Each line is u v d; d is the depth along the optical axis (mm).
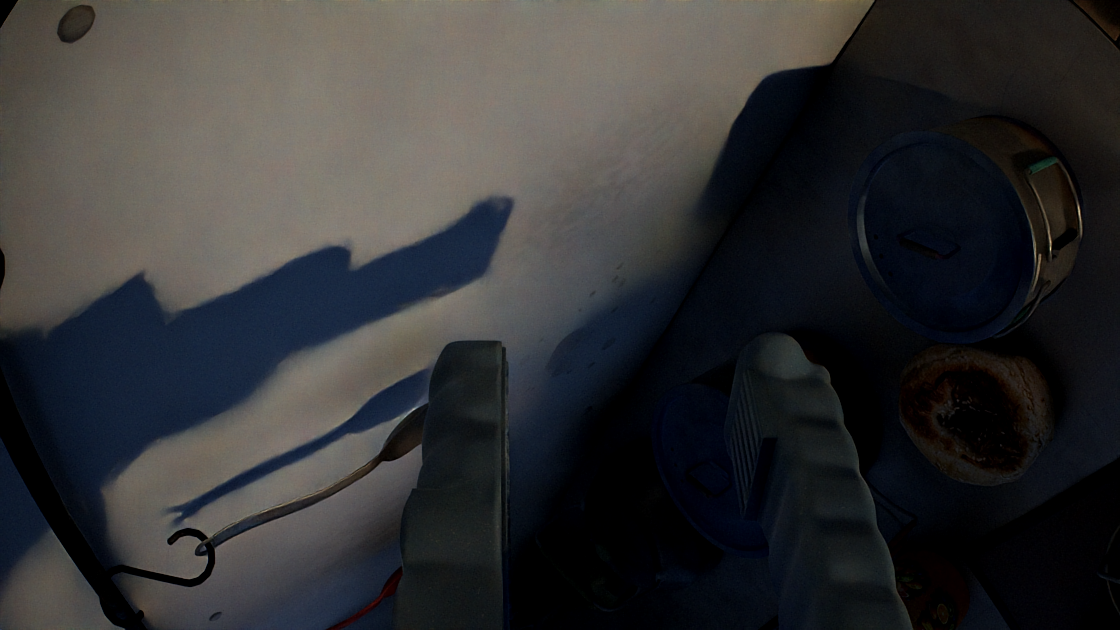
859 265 390
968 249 344
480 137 302
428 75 252
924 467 519
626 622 930
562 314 501
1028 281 324
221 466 363
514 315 457
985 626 530
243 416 344
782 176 506
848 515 193
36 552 274
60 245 178
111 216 192
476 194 334
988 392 422
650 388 707
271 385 342
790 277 538
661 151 407
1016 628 505
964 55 375
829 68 441
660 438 553
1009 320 340
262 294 287
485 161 318
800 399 228
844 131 456
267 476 407
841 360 525
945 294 364
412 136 274
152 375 270
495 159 322
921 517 538
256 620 569
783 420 221
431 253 349
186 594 443
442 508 174
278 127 223
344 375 382
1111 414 399
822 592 174
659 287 571
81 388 237
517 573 1187
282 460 405
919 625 493
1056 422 430
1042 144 351
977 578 516
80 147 157
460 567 163
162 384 279
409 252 336
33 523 259
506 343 481
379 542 622
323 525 516
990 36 358
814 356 522
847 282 505
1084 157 351
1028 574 483
